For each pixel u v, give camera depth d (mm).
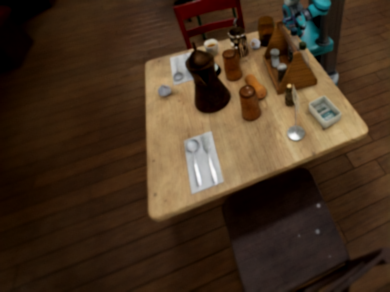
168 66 1210
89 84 2227
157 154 880
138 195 1517
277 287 830
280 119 962
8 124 1947
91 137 1828
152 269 1250
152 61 1243
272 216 987
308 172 1106
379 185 1496
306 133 914
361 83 2085
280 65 1032
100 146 1771
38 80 2299
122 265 1266
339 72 2188
